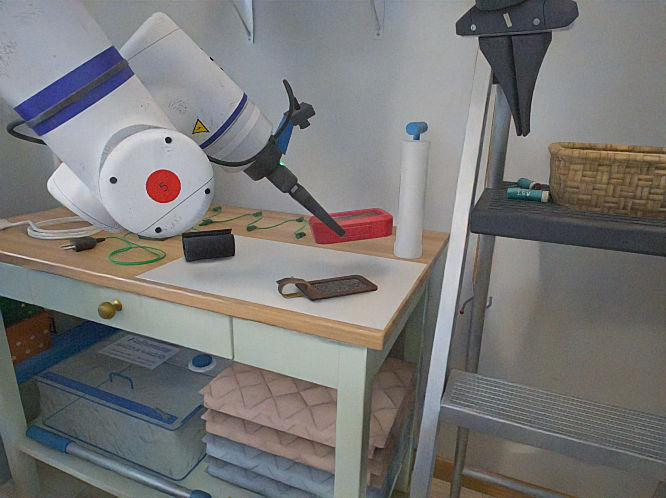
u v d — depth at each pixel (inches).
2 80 12.99
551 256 38.46
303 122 24.79
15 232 36.95
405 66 38.94
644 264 35.84
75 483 46.86
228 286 26.84
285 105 44.39
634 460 17.56
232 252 31.32
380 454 31.63
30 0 12.30
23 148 61.57
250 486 36.38
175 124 20.53
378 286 27.41
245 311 24.59
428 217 41.79
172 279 27.69
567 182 20.32
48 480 47.11
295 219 42.31
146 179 14.87
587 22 33.01
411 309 34.77
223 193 50.26
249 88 45.44
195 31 46.09
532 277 39.56
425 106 39.19
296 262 31.30
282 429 33.34
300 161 45.42
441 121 39.01
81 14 13.56
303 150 44.95
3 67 12.69
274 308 24.18
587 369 39.83
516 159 37.47
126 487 37.62
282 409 33.86
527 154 37.04
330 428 32.19
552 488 44.28
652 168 18.58
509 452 45.06
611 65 33.15
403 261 32.06
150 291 27.13
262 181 47.82
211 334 27.95
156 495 36.93
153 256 31.94
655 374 37.72
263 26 43.05
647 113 33.08
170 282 27.22
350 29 39.91
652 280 35.92
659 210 19.02
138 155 14.53
